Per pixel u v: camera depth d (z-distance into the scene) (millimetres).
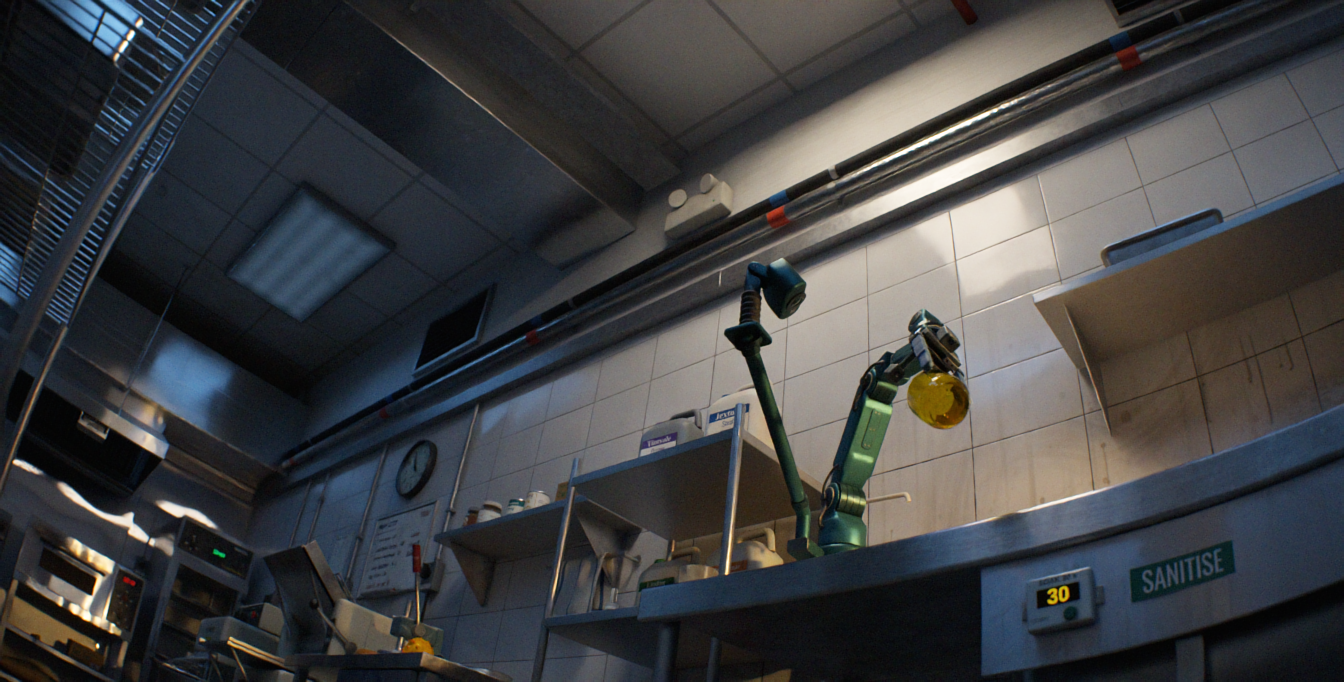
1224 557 810
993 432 1936
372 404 4715
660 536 2476
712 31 3124
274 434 5455
